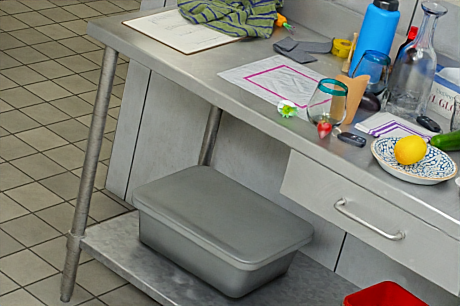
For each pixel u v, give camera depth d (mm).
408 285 3322
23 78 4717
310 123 2714
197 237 3135
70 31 5288
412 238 2515
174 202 3271
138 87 3839
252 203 3368
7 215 3745
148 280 3164
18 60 4868
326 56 3146
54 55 4999
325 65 3082
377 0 2931
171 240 3235
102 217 3866
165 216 3186
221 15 3159
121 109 3912
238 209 3317
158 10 3179
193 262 3209
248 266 3071
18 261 3522
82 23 5410
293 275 3355
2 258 3518
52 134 4328
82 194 3219
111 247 3273
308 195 2671
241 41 3105
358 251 3409
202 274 3202
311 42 3210
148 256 3274
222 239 3145
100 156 4255
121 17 3067
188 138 3744
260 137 3552
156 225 3253
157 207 3215
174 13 3170
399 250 2543
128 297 3479
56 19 5383
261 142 3554
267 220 3296
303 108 2783
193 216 3223
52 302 3371
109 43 2963
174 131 3777
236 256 3073
